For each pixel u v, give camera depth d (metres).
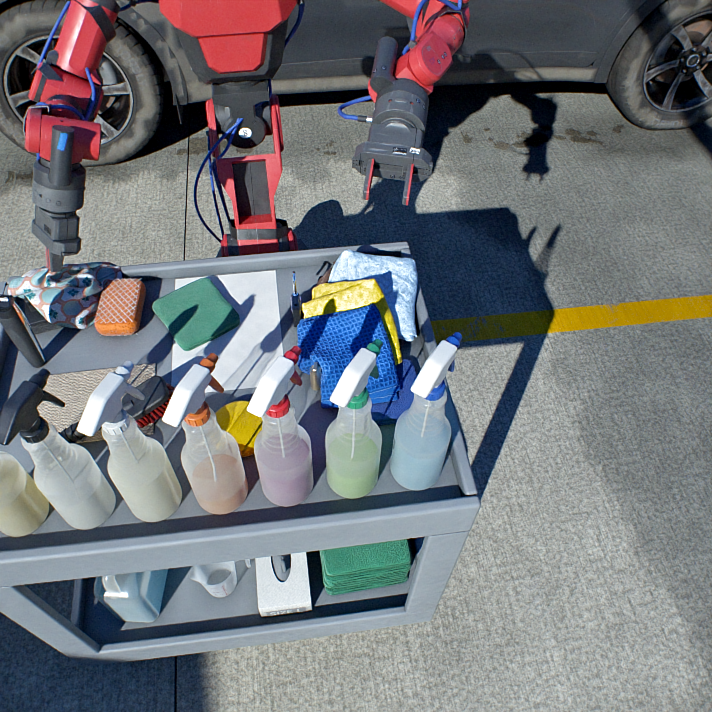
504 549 1.828
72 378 1.174
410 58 1.025
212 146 1.526
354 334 1.170
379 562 1.442
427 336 1.218
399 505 1.009
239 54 1.328
